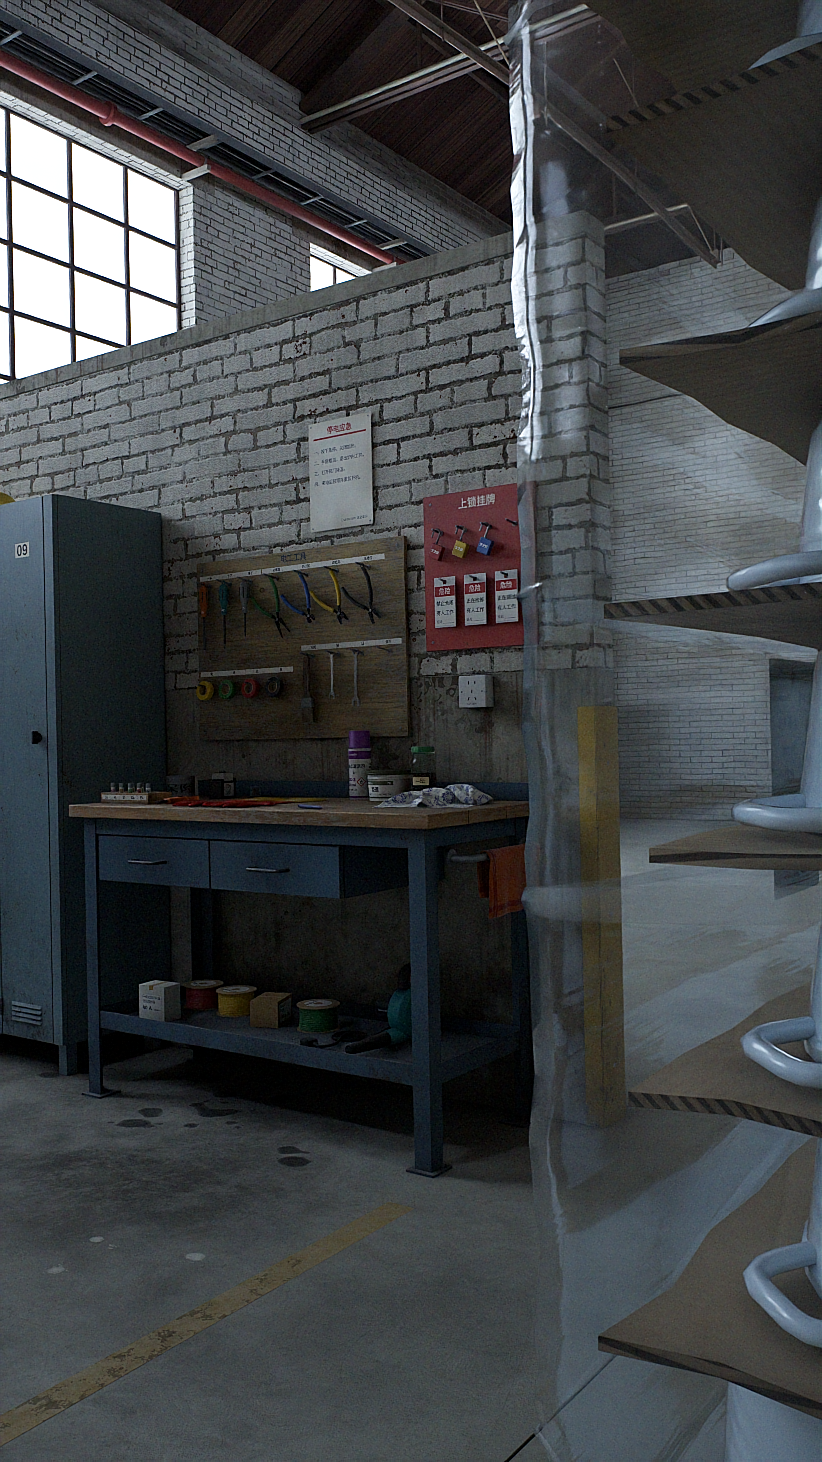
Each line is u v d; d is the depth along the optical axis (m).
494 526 3.308
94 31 8.562
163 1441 1.788
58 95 8.287
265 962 3.834
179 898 4.057
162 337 4.081
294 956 3.763
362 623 3.576
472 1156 2.960
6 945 3.864
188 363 4.015
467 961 3.392
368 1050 3.109
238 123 9.753
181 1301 2.231
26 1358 2.036
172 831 3.341
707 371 0.452
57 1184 2.832
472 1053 3.001
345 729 3.616
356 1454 1.745
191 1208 2.670
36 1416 1.860
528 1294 2.229
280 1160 2.961
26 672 3.794
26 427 4.511
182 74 9.255
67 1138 3.158
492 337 3.330
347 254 10.875
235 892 3.907
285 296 10.180
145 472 4.139
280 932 3.796
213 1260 2.403
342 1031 3.358
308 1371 1.976
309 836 3.055
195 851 3.287
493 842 3.339
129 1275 2.343
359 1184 2.792
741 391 0.479
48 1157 3.017
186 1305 2.214
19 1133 3.206
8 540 3.841
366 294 3.581
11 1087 3.634
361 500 3.591
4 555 3.853
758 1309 0.466
